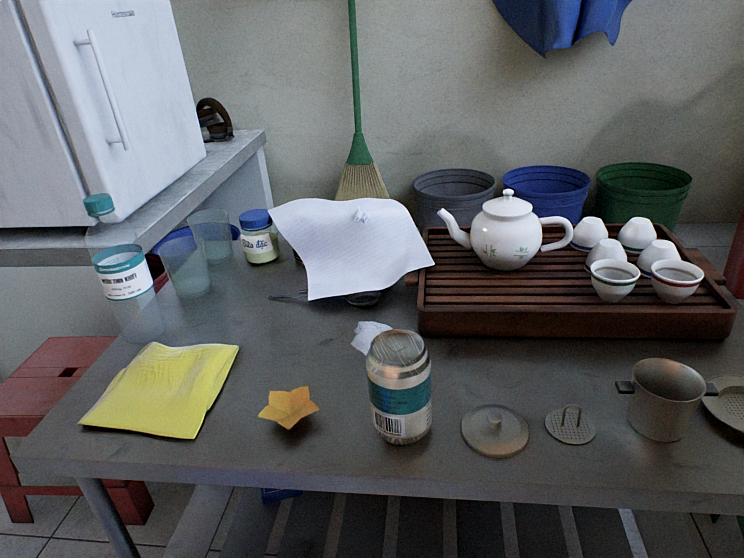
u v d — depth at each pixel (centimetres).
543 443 53.1
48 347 107.1
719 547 87.0
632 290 70.2
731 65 166.2
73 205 107.0
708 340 65.3
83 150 100.3
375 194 184.3
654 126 178.4
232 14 177.0
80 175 104.6
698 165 183.2
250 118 194.7
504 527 93.2
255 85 188.2
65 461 56.5
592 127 181.1
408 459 52.7
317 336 72.6
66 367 100.7
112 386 65.3
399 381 48.9
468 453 52.8
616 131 180.8
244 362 68.7
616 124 179.6
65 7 92.2
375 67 180.0
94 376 68.6
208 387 63.2
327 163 199.9
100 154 101.5
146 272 71.6
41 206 108.1
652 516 75.7
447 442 54.2
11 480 96.8
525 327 67.5
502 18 167.5
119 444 57.6
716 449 50.8
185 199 132.7
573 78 173.9
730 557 85.4
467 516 78.0
